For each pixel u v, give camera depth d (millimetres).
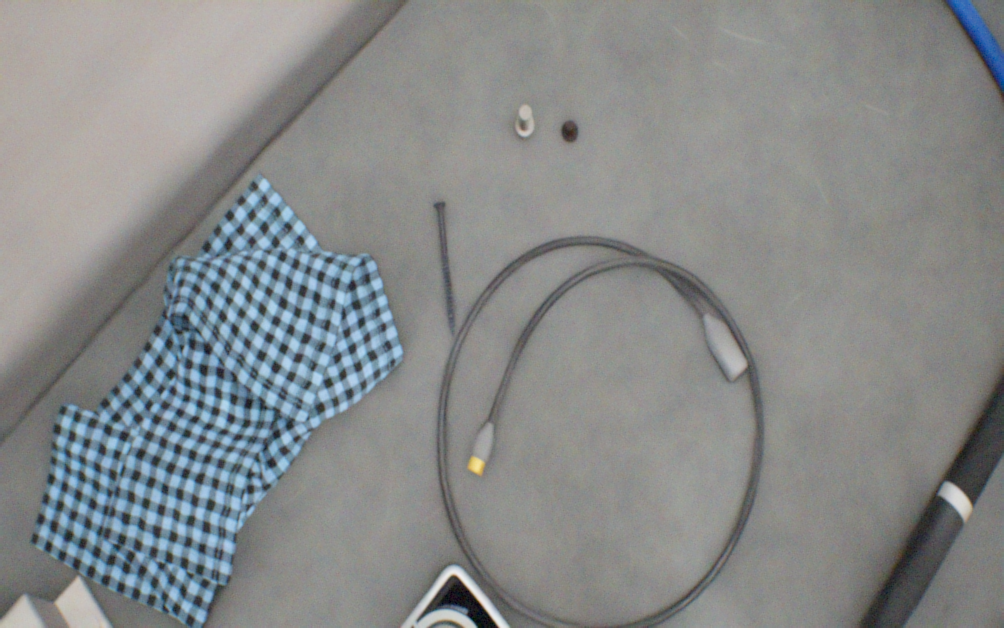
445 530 923
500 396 928
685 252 951
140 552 903
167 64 828
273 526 923
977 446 912
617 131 963
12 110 725
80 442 909
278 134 1029
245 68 914
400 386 937
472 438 932
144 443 909
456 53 970
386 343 927
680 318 944
